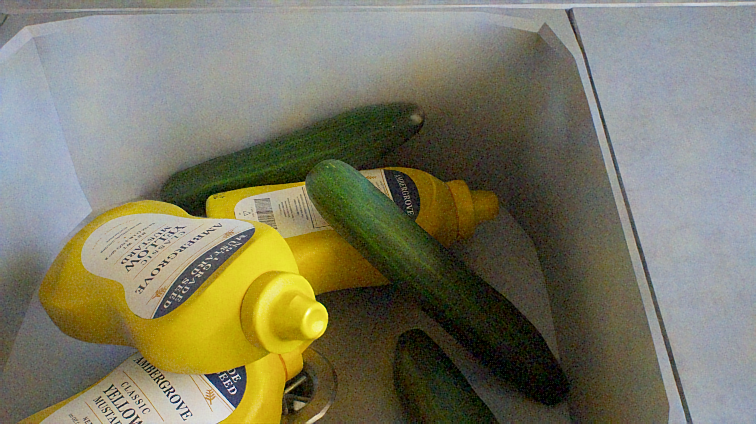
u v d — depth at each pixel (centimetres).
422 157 67.5
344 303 61.5
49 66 61.1
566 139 57.2
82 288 52.4
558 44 57.3
